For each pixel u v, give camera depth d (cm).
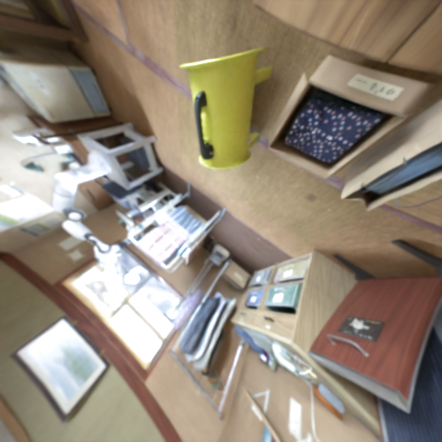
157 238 138.0
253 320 141.7
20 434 160.8
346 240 110.1
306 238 128.6
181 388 186.6
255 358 192.4
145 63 115.7
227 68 57.7
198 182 166.7
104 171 147.2
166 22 93.4
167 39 97.7
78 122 168.0
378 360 64.7
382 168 57.5
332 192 94.3
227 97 63.0
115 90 153.5
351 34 21.1
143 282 234.8
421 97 52.7
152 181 232.9
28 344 178.2
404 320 73.5
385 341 69.2
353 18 20.6
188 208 218.4
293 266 143.6
